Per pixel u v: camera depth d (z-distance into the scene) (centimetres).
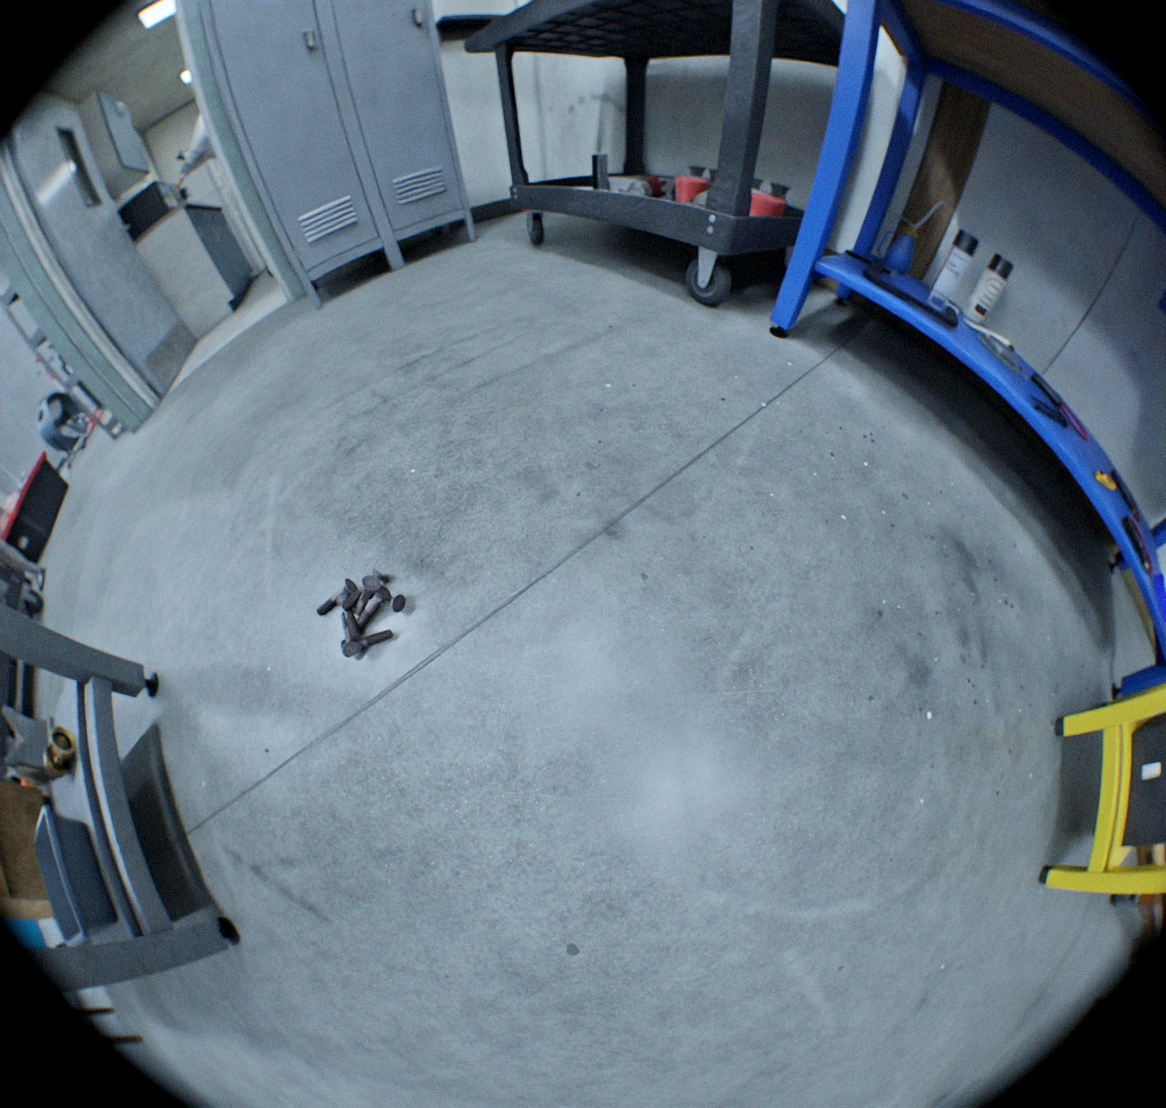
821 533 39.7
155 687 27.7
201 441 59.9
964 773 21.3
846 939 14.4
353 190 69.9
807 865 20.8
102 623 32.3
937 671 28.8
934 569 35.8
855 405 53.2
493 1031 11.2
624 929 19.4
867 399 54.4
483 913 20.2
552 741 29.5
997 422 54.3
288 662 32.9
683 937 18.4
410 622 35.9
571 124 100.2
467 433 50.8
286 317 98.4
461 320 72.1
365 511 44.1
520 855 23.7
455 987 14.6
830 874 19.6
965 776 21.1
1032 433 49.2
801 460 46.1
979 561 35.5
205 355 101.0
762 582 36.9
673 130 77.9
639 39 37.6
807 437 48.6
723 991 13.8
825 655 32.0
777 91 43.9
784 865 21.2
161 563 40.7
